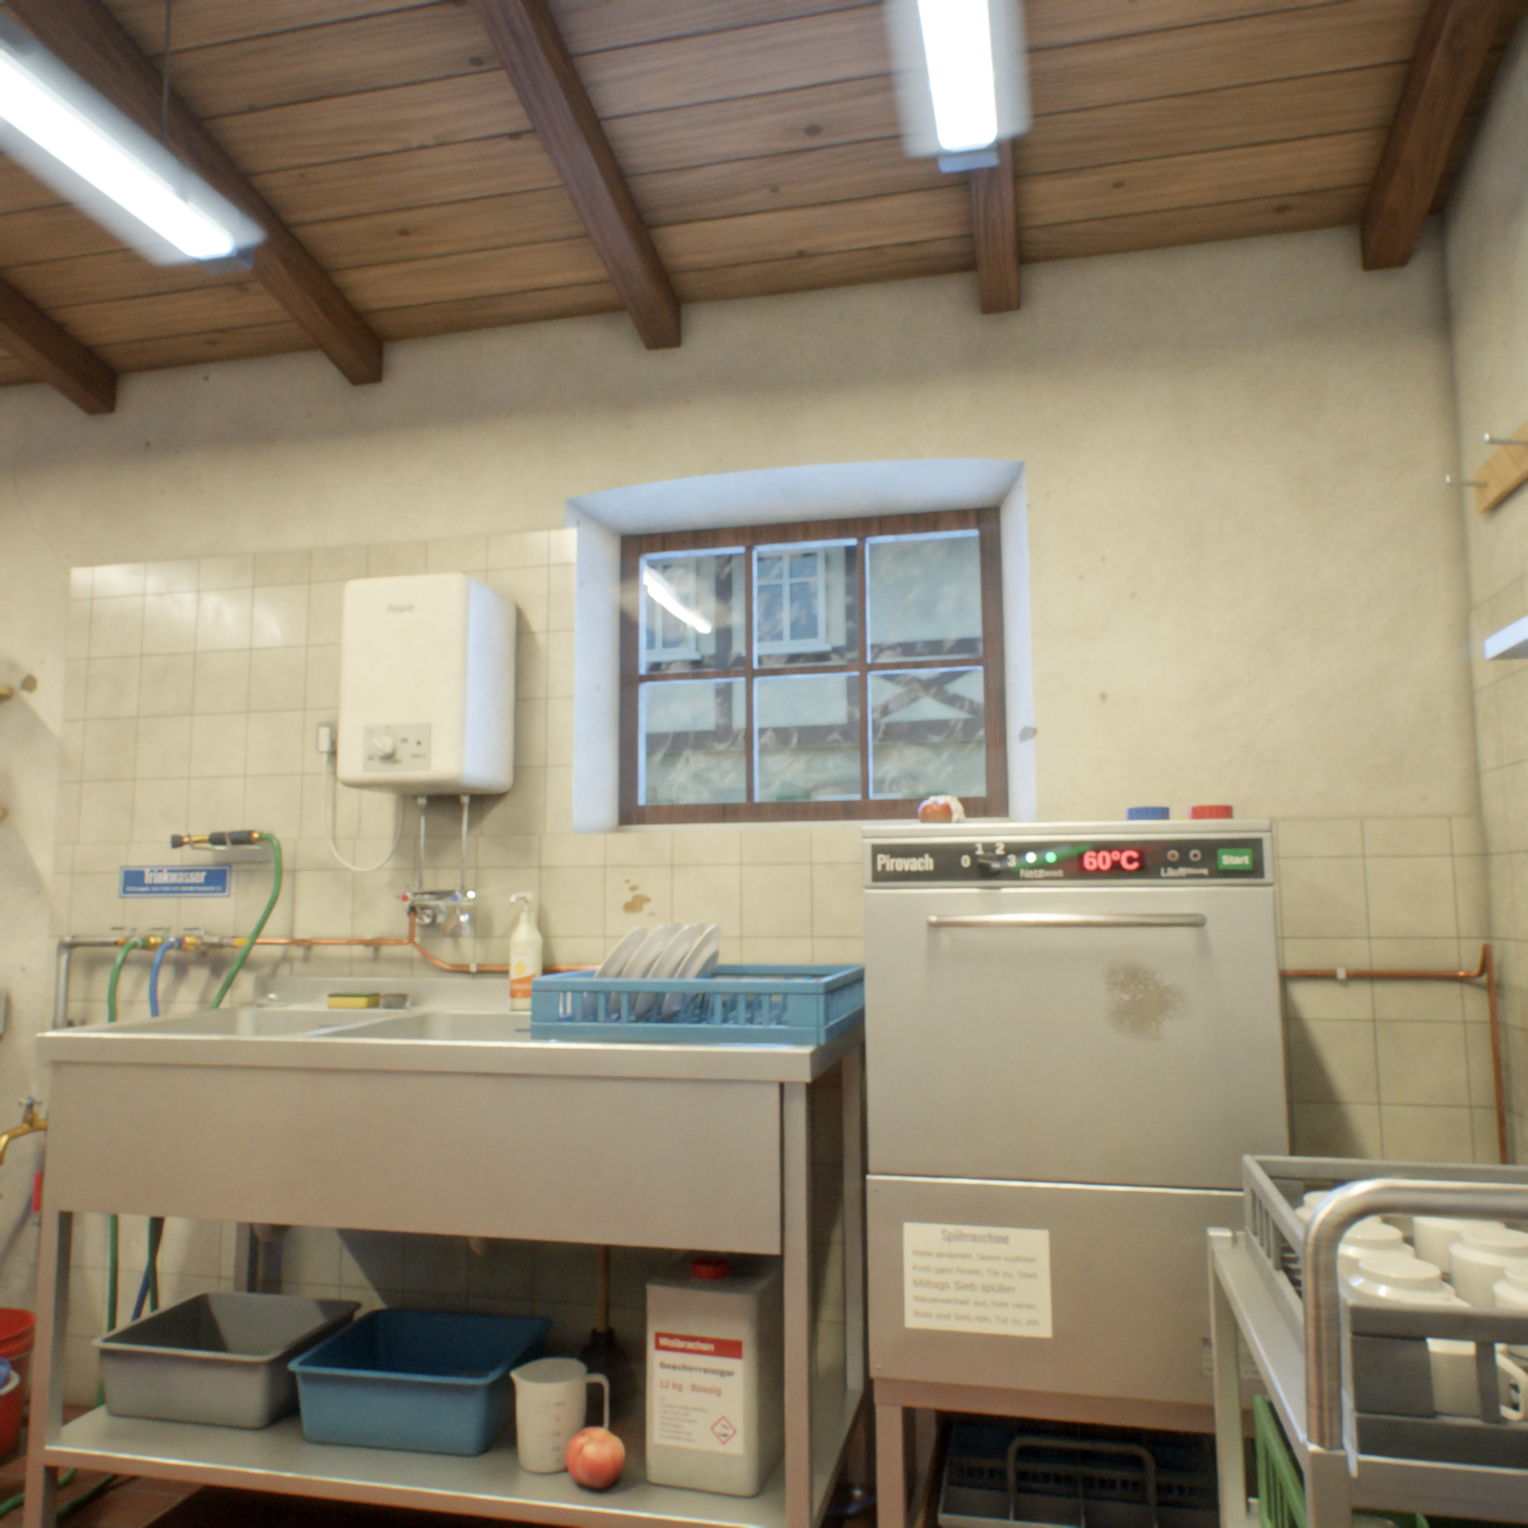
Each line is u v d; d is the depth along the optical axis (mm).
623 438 2729
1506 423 2086
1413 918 2252
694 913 2565
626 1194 1906
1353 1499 802
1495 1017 2139
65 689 2989
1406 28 2006
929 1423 2268
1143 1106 1763
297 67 2168
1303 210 2393
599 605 2861
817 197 2412
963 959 1844
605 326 2769
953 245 2523
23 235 2607
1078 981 1802
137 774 2915
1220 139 2237
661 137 2285
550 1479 1975
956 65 1650
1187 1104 1750
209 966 2813
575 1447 1946
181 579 2948
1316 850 2303
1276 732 2351
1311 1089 2260
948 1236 1804
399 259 2630
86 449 3067
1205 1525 1847
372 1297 2634
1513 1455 807
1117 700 2425
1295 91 2132
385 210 2493
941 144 1848
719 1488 1920
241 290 2748
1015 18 2018
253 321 2851
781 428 2652
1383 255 2364
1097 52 2073
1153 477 2460
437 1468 2016
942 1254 1803
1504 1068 2174
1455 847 2249
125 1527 2222
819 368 2644
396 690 2487
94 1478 2412
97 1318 2779
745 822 2798
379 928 2726
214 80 2202
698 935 2351
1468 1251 1084
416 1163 1991
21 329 2787
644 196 2428
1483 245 2160
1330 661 2342
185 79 2203
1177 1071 1758
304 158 2369
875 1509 2270
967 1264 1794
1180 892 1784
